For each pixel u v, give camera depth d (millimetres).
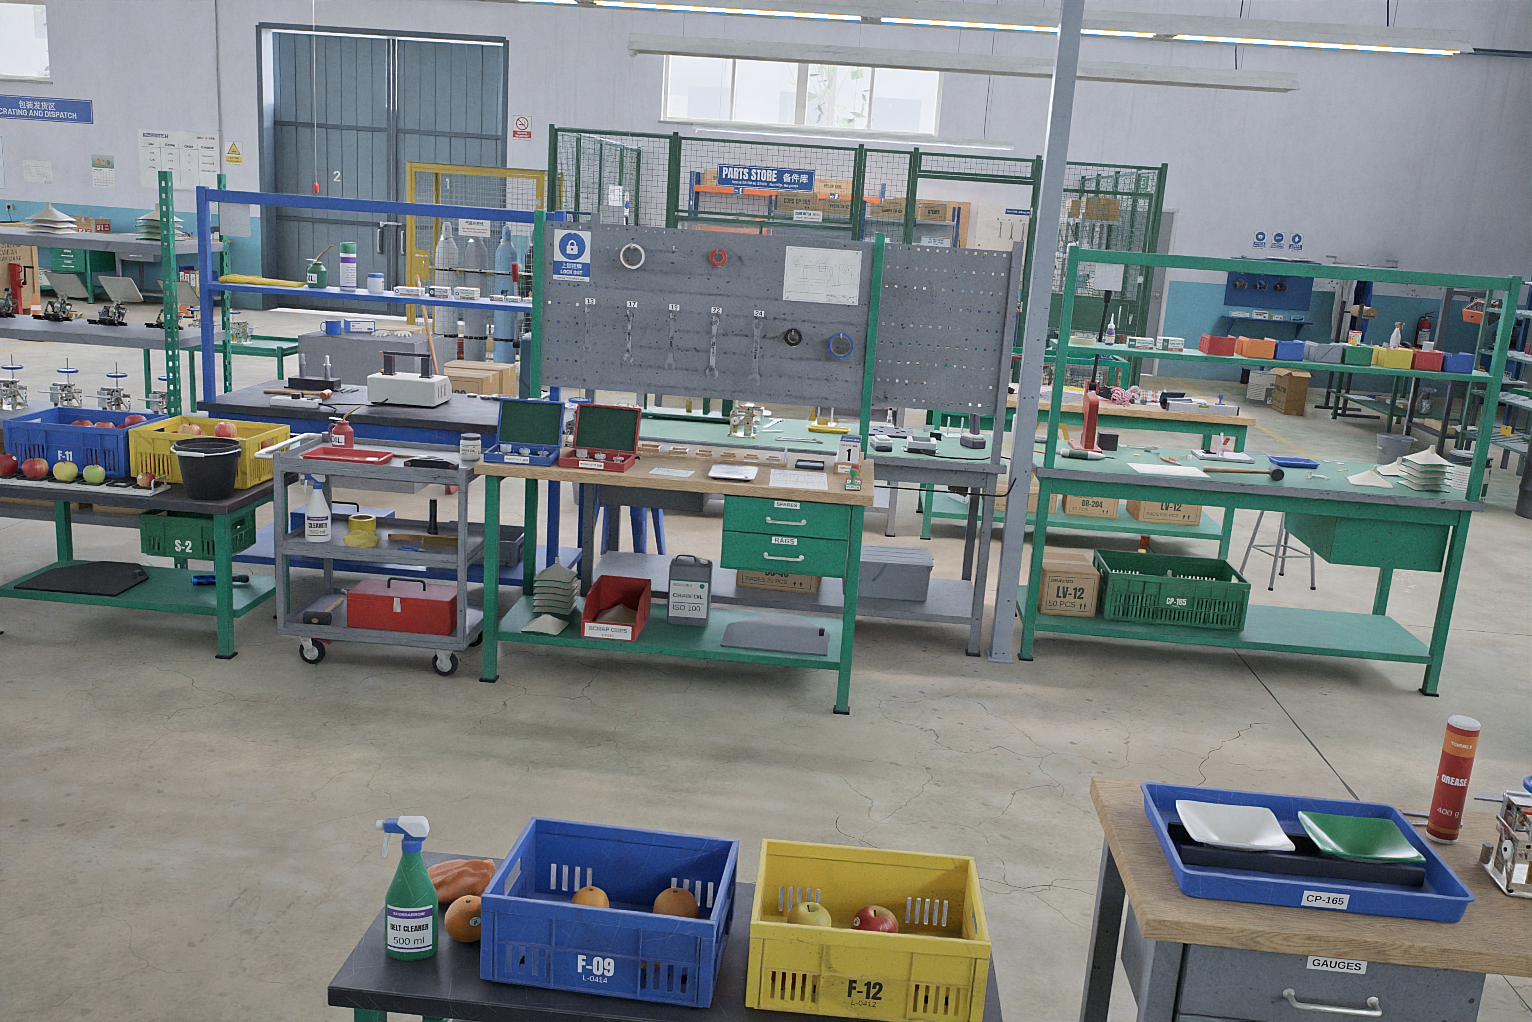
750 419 5546
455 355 13072
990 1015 2234
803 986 2256
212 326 5486
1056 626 5515
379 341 7567
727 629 5140
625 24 16115
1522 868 2237
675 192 11961
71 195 17133
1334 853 2124
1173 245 16214
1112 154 16021
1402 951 1986
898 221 13640
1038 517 5413
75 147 16986
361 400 5836
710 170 15922
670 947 2175
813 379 5199
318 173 17187
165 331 5505
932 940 2144
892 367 5303
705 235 5103
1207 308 16349
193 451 4750
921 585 5695
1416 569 5397
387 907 2262
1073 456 5578
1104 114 15924
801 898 2460
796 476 4829
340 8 16333
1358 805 2348
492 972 2217
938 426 7343
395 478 4725
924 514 7464
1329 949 1995
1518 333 15513
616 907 2465
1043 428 11784
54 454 5067
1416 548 5378
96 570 5347
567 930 2190
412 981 2221
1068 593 5625
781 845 2437
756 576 5731
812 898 2459
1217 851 2166
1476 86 15532
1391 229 15970
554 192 12052
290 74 16925
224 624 4940
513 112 16458
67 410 5379
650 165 16476
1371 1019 2049
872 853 2430
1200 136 15896
